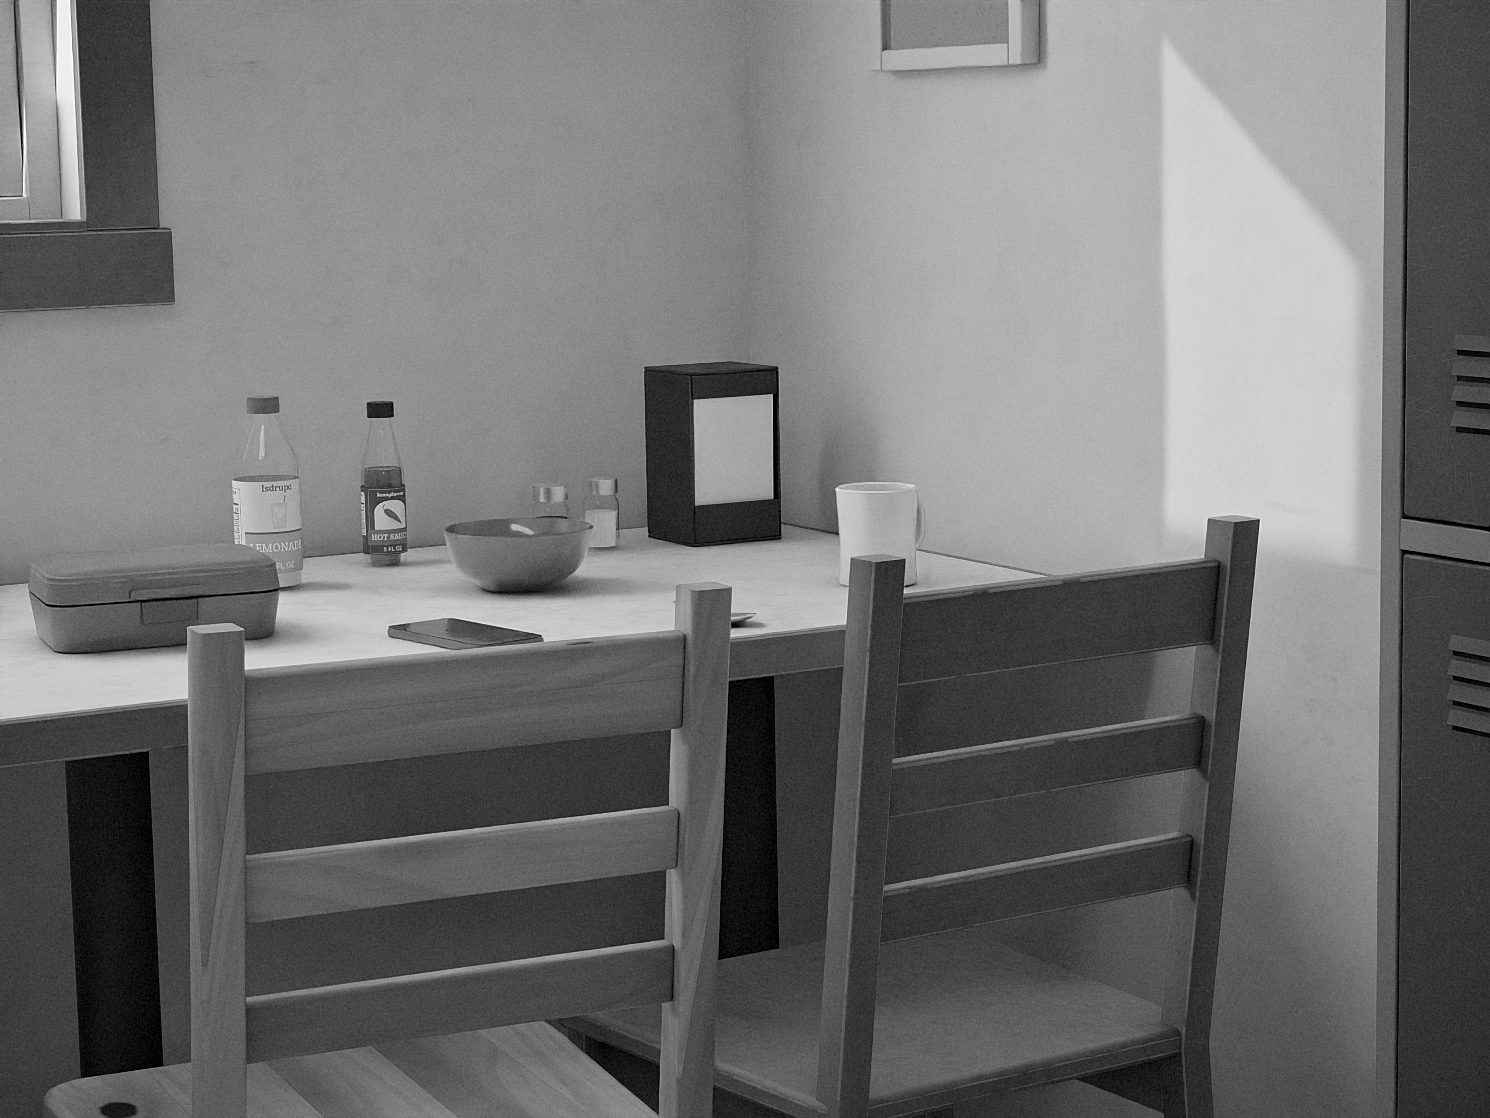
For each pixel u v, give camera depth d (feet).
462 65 11.159
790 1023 8.402
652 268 11.639
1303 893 9.289
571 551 9.882
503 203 11.301
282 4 10.792
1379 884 6.674
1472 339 6.279
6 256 10.332
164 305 10.698
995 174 10.366
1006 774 7.745
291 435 10.986
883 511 9.830
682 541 11.019
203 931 6.614
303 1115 7.690
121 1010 9.319
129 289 10.558
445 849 6.844
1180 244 9.535
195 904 6.643
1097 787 10.159
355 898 6.781
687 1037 7.194
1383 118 8.693
